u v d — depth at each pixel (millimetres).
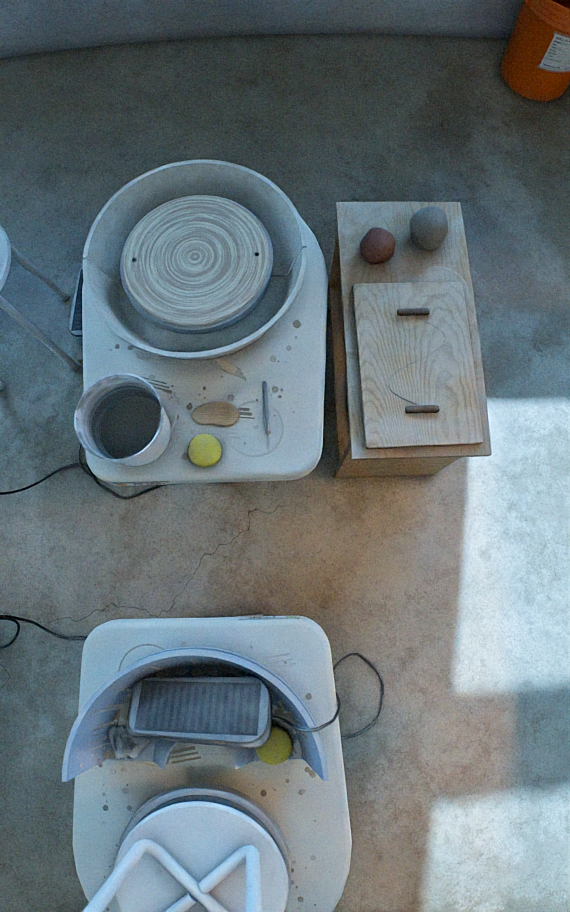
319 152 1666
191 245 1044
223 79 1724
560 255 1600
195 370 1095
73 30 1687
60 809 1327
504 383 1526
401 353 1062
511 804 1325
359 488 1475
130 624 1012
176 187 1101
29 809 1326
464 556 1441
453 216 1135
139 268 1036
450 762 1347
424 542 1448
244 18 1694
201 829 835
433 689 1381
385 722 1367
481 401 1061
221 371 1094
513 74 1666
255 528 1457
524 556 1440
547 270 1591
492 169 1656
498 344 1547
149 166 1660
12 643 1404
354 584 1430
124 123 1694
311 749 880
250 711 846
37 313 1571
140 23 1687
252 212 1136
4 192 1651
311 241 1146
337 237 1141
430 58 1742
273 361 1097
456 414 1039
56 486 1479
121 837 862
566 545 1444
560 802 1323
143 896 819
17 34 1674
